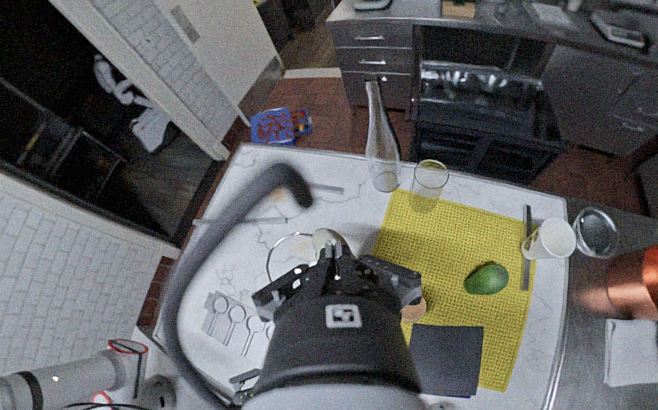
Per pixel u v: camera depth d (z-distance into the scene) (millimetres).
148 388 479
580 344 292
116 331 1279
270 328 515
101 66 1482
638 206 904
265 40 2003
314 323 92
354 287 141
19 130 2154
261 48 1993
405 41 1091
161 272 1655
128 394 392
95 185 2289
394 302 130
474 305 418
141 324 1491
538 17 715
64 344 909
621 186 1001
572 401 248
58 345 873
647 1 486
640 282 230
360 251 546
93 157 2201
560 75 811
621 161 1055
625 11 543
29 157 1578
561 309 347
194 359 525
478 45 1349
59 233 906
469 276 447
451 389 356
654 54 461
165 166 2374
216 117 1868
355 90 1597
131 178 2530
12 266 670
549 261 399
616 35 530
